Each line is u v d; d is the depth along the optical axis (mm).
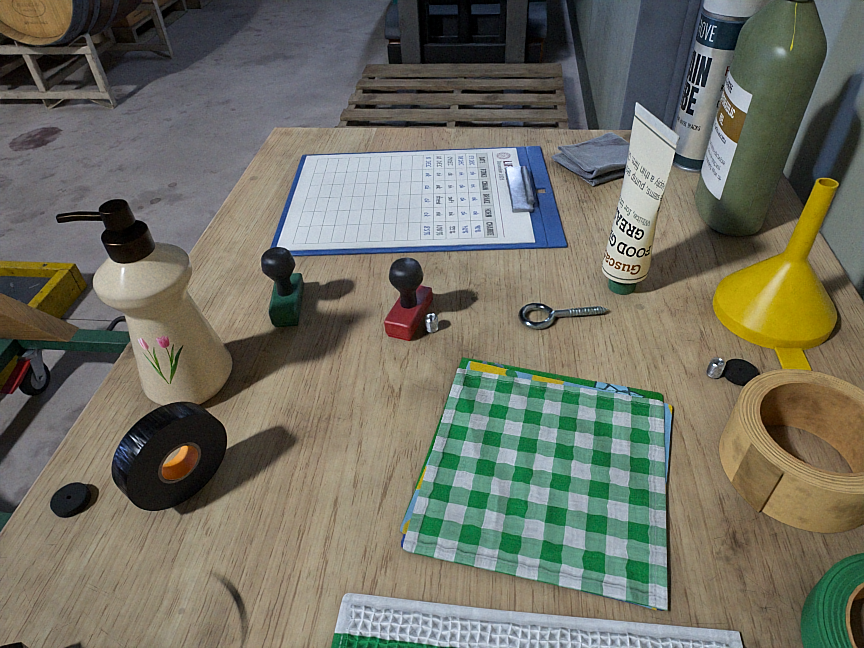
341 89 3331
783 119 559
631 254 546
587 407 484
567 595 381
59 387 1774
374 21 4195
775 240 643
